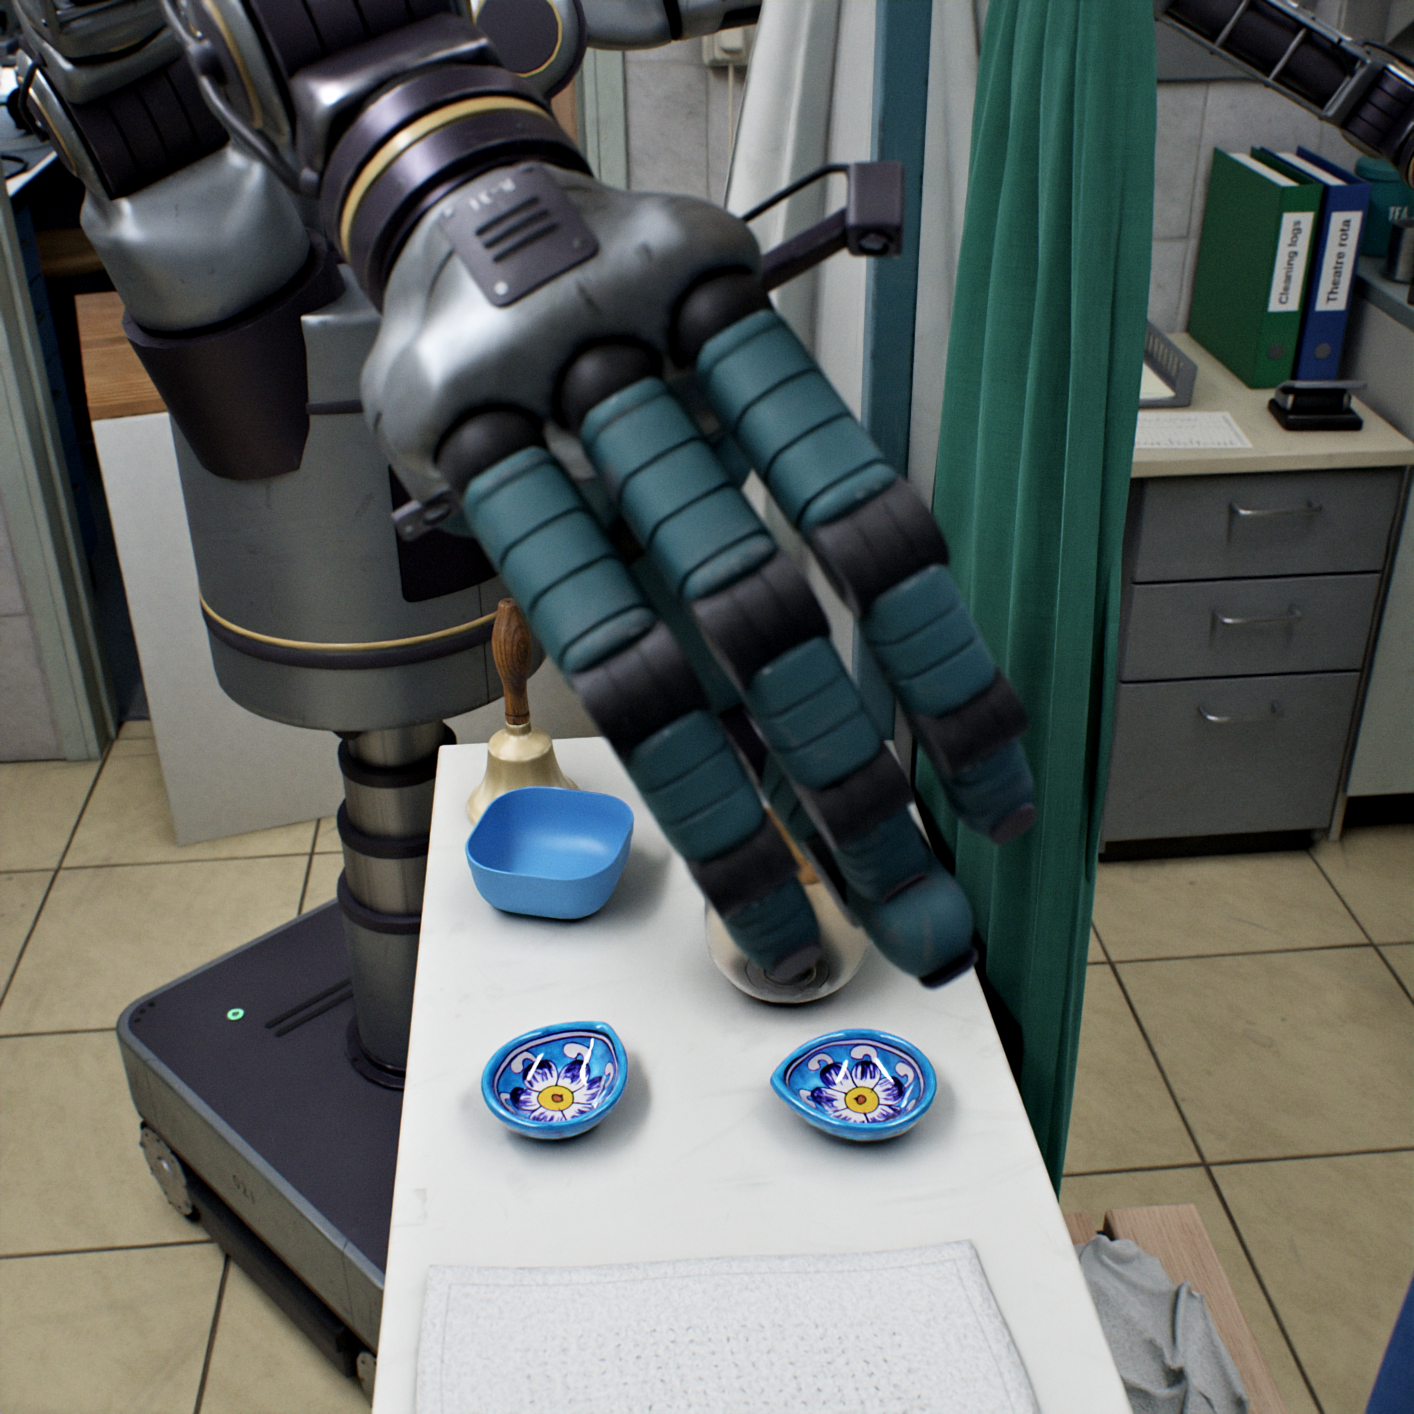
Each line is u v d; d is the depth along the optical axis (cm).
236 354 137.7
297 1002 205.2
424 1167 87.2
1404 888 271.3
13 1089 232.7
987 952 102.5
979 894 107.9
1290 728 264.2
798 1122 89.8
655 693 42.1
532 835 111.5
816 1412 73.8
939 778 47.1
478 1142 88.7
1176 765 265.6
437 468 46.1
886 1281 79.9
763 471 44.5
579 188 46.1
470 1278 80.2
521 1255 82.0
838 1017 97.2
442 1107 91.0
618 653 42.6
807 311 116.3
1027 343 91.7
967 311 101.2
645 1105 91.0
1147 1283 141.7
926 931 46.6
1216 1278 148.1
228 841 285.2
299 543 149.6
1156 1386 133.5
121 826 289.4
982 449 95.6
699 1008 98.0
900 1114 88.6
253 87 55.2
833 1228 83.4
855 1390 74.7
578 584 42.9
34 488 281.5
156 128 128.3
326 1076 193.7
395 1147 183.8
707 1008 98.0
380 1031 190.6
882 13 99.3
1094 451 86.1
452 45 53.1
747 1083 92.5
